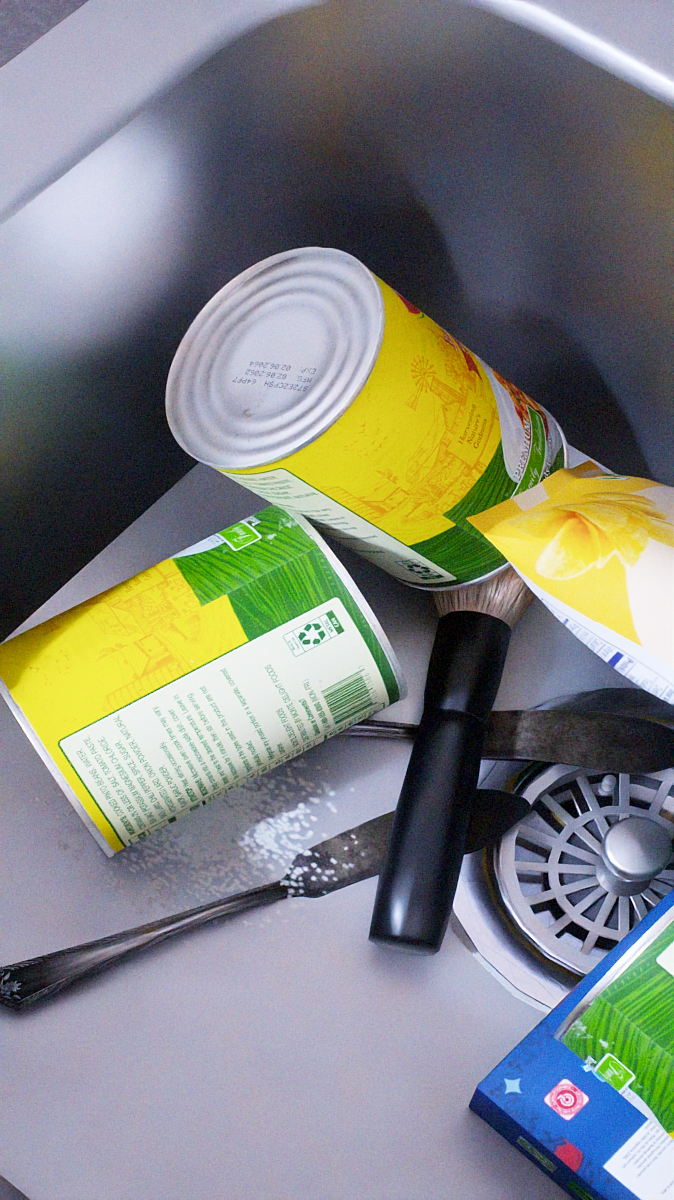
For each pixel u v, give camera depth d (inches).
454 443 20.99
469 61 20.23
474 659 22.85
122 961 21.93
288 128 20.99
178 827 22.67
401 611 24.13
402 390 20.18
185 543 24.36
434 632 24.01
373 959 22.04
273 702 20.87
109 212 19.48
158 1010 21.66
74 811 22.77
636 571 19.33
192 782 20.98
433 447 20.79
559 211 21.41
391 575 23.65
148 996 21.74
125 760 20.48
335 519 21.36
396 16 19.82
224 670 20.64
